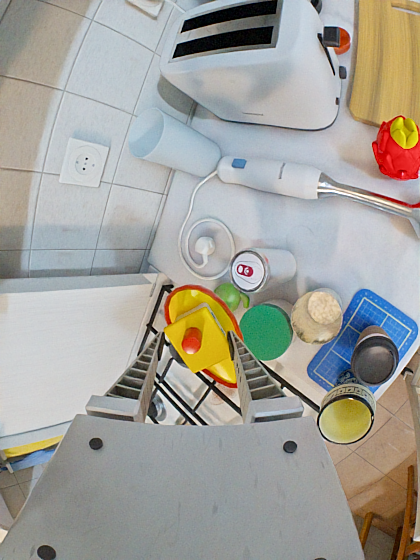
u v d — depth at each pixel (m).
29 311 0.429
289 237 0.369
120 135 0.435
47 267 0.473
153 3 0.285
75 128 0.373
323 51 0.176
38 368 0.508
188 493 0.059
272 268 0.270
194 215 0.517
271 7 0.173
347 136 0.272
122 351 0.672
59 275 0.501
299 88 0.214
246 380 0.126
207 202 0.490
